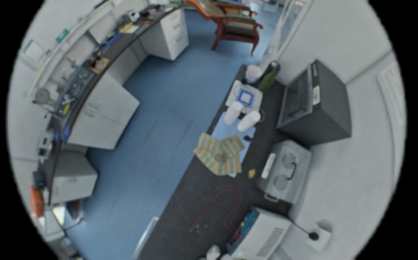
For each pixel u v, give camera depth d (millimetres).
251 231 354
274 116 625
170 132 1417
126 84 1672
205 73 1683
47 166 433
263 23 2289
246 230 368
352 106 297
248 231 354
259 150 569
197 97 1558
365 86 211
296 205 430
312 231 221
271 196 490
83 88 660
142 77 1699
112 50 804
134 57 1593
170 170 1278
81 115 675
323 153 430
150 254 370
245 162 553
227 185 520
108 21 819
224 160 556
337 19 171
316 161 460
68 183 636
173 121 1460
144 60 1829
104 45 839
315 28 284
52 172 425
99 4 496
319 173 399
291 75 619
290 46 459
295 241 271
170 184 1226
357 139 233
